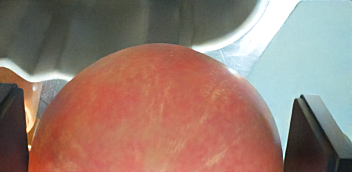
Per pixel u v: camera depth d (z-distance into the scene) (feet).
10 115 0.458
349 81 5.230
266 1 0.862
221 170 0.436
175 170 0.435
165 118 0.439
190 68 0.472
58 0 1.190
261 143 0.459
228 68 0.511
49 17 1.163
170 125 0.438
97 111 0.448
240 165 0.442
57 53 1.081
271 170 0.469
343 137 0.417
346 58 5.005
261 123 0.468
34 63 1.090
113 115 0.442
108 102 0.449
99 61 0.516
